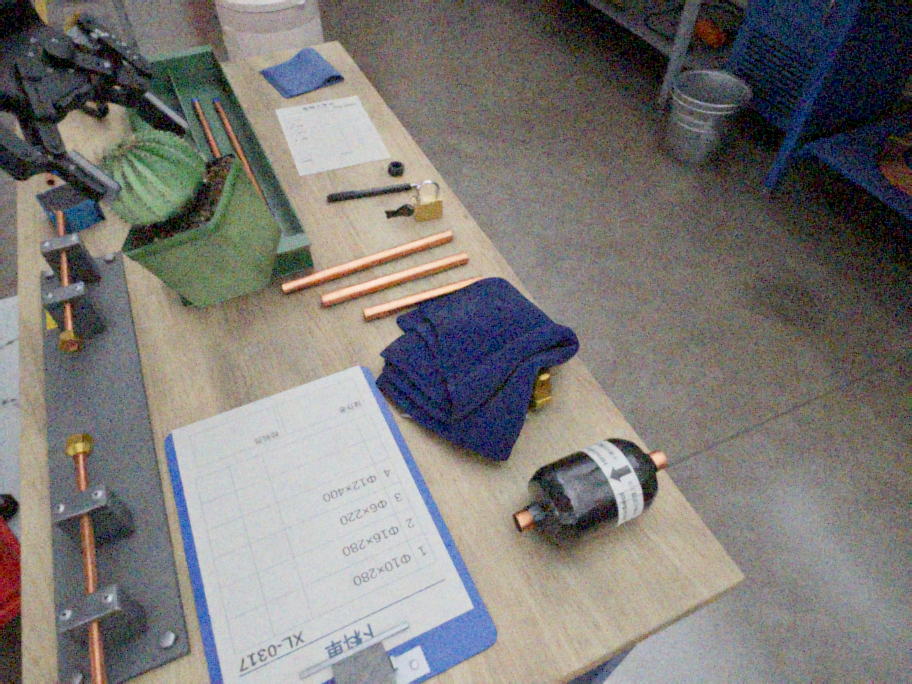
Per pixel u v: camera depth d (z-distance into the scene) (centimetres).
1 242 205.7
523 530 54.9
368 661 50.2
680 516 60.1
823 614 130.9
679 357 176.1
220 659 51.2
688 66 256.0
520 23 319.6
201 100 110.0
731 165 238.2
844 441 158.5
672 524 59.6
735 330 183.0
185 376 70.6
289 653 51.6
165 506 60.1
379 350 73.4
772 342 180.0
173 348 73.3
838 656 125.6
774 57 228.9
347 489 61.3
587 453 56.8
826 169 237.0
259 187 91.6
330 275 80.1
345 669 50.0
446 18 322.8
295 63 118.1
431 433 66.0
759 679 122.8
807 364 174.8
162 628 52.4
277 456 63.6
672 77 250.4
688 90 239.0
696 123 225.2
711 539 58.7
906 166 203.4
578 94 272.6
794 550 139.9
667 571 56.7
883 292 193.8
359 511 59.8
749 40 236.3
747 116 261.7
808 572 136.7
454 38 307.7
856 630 128.9
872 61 217.8
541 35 310.7
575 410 68.1
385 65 288.6
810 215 218.6
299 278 79.0
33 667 51.1
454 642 52.3
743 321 185.3
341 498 60.6
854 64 214.7
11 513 142.5
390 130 104.7
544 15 326.3
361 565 56.4
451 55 295.8
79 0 333.9
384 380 68.7
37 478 62.2
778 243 208.6
